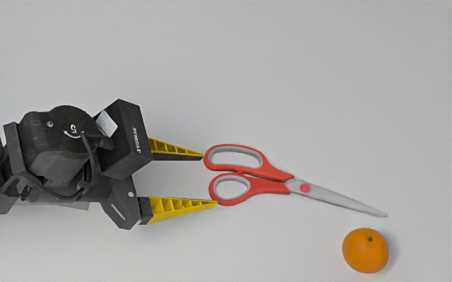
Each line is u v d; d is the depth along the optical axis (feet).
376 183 4.858
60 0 5.218
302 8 5.196
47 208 4.819
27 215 4.807
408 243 4.752
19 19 5.179
